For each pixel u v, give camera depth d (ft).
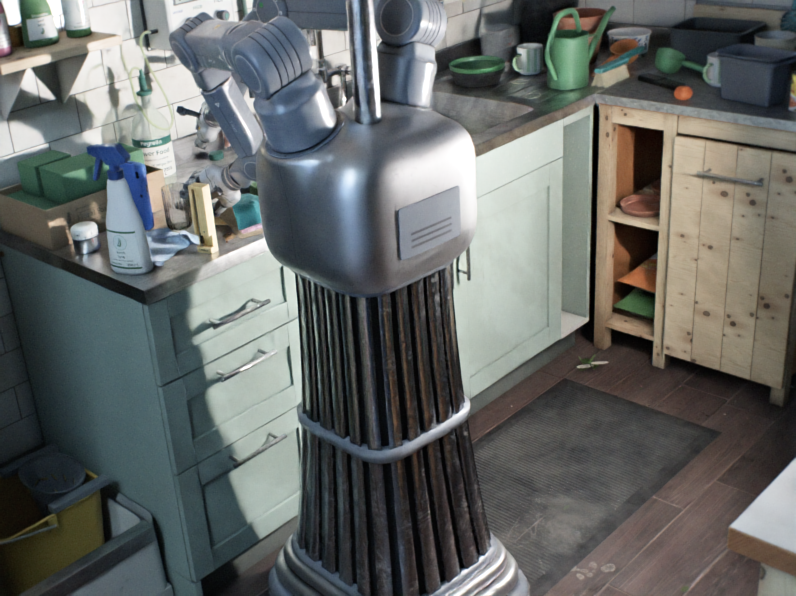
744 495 9.723
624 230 12.197
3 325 9.199
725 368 11.197
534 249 11.083
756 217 10.337
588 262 11.889
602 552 9.182
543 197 10.958
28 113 8.866
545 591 8.800
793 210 10.050
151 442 8.307
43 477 9.148
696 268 11.008
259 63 6.153
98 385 8.595
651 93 10.923
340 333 7.106
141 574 8.641
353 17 6.447
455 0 12.357
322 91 6.435
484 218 10.312
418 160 6.494
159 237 8.336
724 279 10.825
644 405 11.211
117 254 7.773
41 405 9.544
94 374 8.573
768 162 10.051
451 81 12.060
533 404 11.382
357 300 6.823
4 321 9.197
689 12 12.221
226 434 8.499
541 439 10.776
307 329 7.323
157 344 7.760
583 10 12.332
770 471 10.013
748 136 10.180
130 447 8.596
